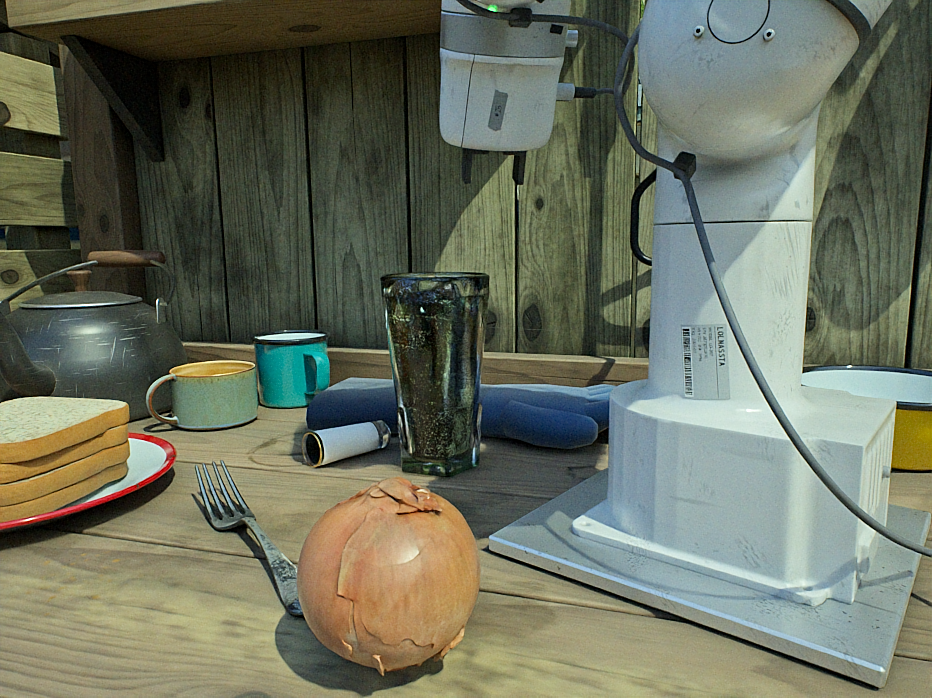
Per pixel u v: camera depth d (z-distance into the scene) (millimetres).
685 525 340
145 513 447
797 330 346
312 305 826
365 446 550
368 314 805
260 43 759
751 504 318
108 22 686
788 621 294
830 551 309
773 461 310
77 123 850
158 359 696
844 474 301
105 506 461
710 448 327
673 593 317
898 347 645
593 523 383
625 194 696
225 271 861
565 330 736
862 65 619
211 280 864
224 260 858
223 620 319
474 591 267
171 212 866
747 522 321
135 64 806
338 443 530
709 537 333
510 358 728
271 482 500
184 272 874
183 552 390
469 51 388
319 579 253
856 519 300
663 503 347
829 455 304
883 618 296
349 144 779
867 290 645
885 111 619
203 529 421
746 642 297
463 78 404
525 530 387
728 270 335
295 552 388
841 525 305
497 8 371
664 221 357
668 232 355
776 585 314
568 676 275
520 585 347
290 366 709
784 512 310
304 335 781
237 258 847
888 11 608
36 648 301
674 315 355
